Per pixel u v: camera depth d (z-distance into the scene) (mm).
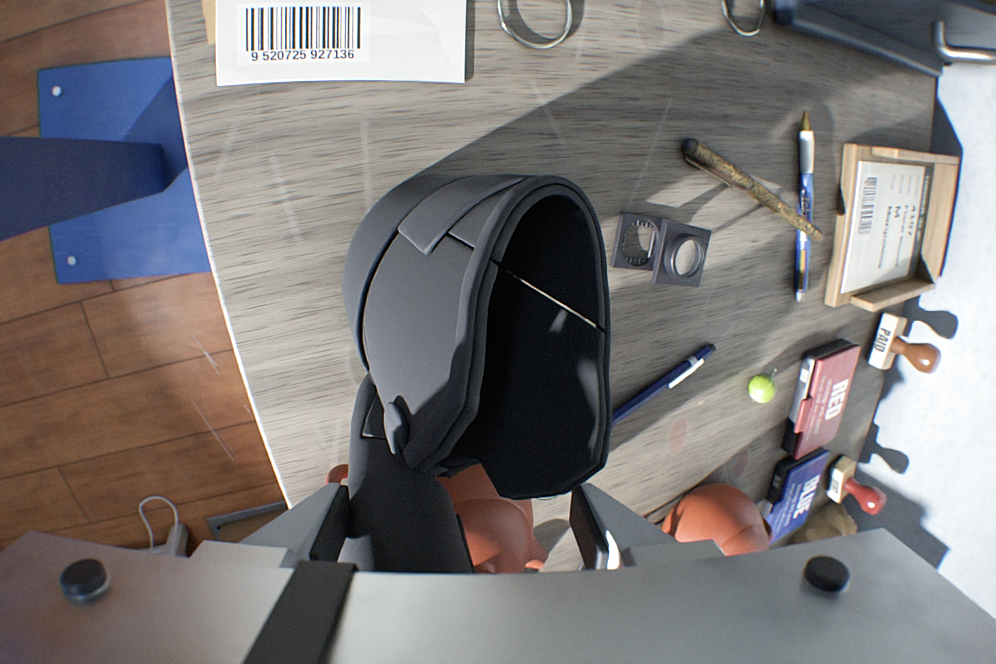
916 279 377
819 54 257
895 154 274
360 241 182
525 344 142
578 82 212
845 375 369
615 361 285
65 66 654
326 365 222
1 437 847
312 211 193
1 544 920
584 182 234
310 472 239
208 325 979
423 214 137
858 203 304
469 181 137
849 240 317
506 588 53
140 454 1014
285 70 166
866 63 276
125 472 1013
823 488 486
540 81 206
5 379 815
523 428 121
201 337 982
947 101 325
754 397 335
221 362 1020
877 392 457
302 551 78
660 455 336
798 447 381
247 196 181
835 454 465
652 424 320
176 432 1033
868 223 318
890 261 351
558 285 135
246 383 210
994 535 347
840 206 312
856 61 271
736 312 311
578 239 125
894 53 258
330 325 215
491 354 156
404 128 194
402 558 93
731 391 341
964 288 359
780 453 408
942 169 329
